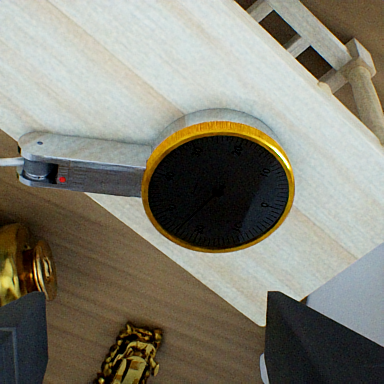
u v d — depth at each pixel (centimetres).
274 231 26.7
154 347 42.5
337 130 26.4
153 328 42.3
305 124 26.3
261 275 29.3
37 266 35.8
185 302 41.5
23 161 25.8
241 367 43.8
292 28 34.2
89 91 25.5
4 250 35.4
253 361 43.6
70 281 40.6
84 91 25.5
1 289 35.1
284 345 11.9
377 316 35.6
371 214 28.1
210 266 29.0
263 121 26.2
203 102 25.8
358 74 33.1
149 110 25.9
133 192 26.0
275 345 12.5
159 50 24.9
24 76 25.2
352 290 37.0
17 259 35.5
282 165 25.4
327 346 10.9
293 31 34.3
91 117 26.0
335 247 28.7
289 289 29.6
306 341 11.1
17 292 35.2
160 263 40.2
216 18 24.4
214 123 25.0
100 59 25.0
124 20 24.4
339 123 26.3
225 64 25.2
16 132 26.2
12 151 36.9
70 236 39.3
